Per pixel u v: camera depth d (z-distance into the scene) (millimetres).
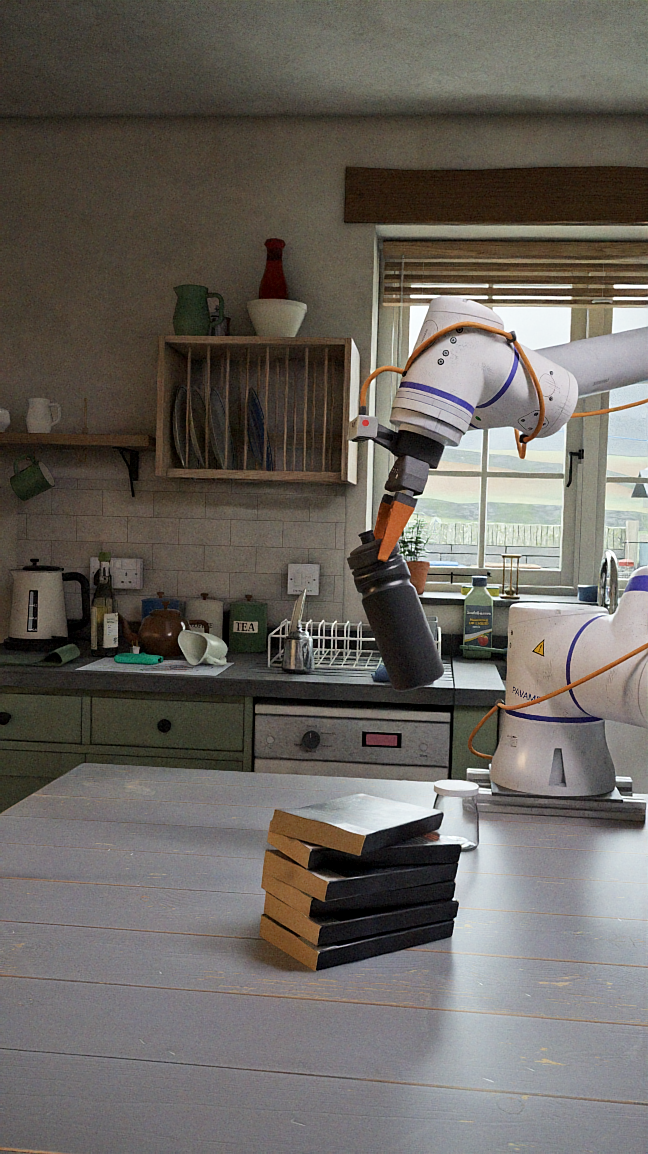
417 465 1346
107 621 2796
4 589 3192
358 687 2475
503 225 3008
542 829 1618
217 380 3103
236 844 1501
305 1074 882
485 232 3081
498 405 1403
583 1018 997
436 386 1339
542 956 1139
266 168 3062
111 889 1306
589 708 1631
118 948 1129
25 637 2889
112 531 3145
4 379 3162
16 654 2815
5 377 3162
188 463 2875
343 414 2773
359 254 3049
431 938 1167
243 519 3107
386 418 3322
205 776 1891
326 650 2997
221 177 3075
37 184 3126
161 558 3135
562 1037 959
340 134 3038
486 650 2915
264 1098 844
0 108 3053
